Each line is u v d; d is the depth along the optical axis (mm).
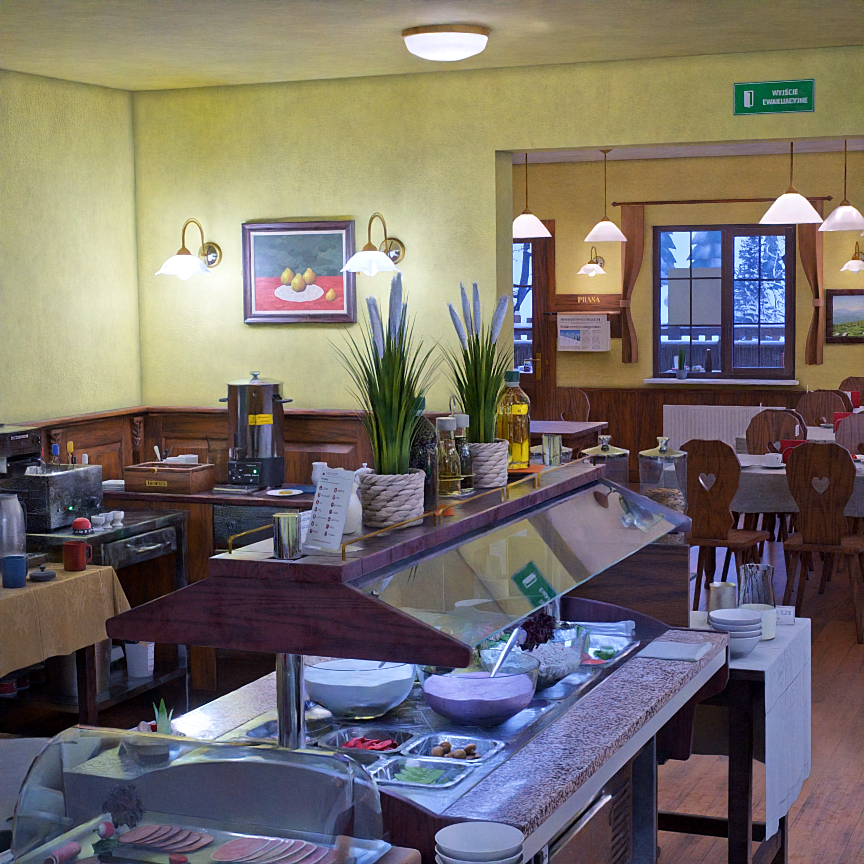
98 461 6899
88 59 6049
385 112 6672
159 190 7109
